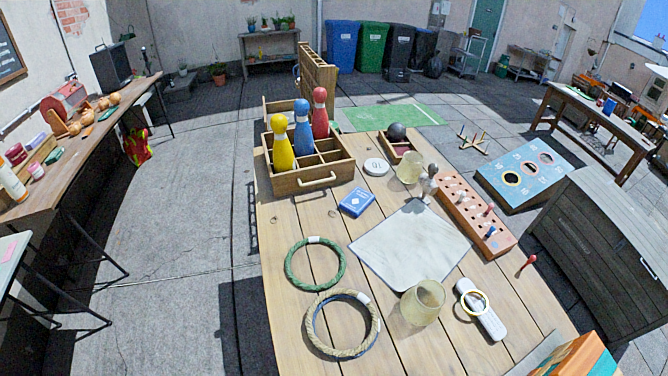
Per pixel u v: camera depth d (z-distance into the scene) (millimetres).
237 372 907
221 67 3257
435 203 724
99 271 1138
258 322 1099
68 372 645
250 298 1187
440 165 867
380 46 3683
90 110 1128
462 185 741
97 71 1376
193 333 1005
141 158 1939
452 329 453
